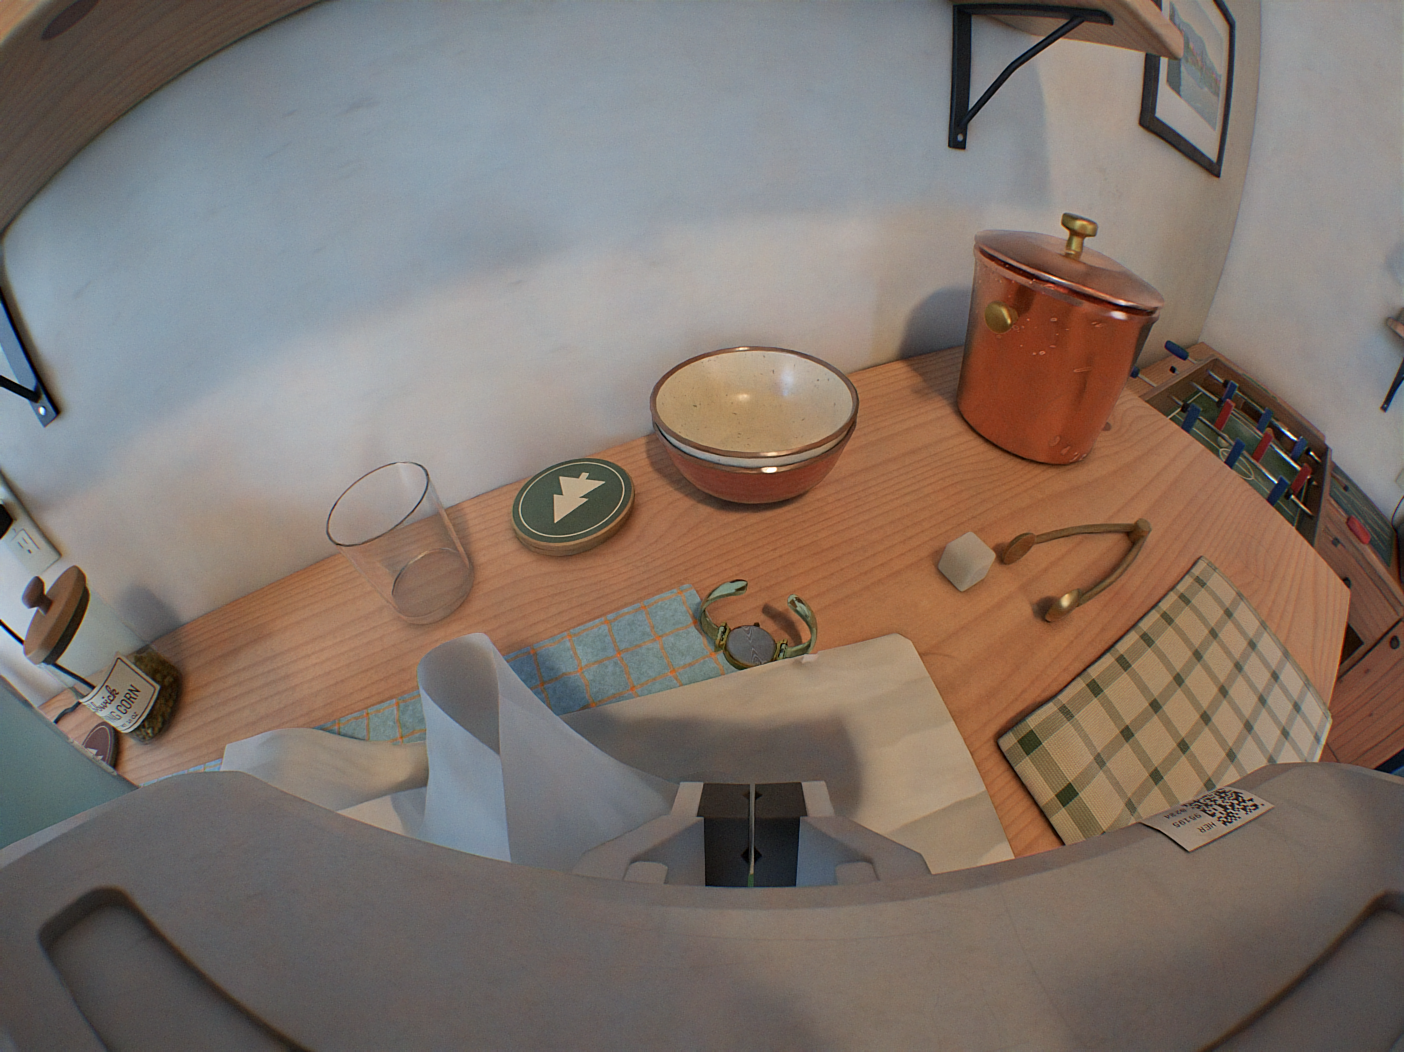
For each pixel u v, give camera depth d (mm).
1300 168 431
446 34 179
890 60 289
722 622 309
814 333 465
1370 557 456
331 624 322
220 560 319
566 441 427
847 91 303
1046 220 483
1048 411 351
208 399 244
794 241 388
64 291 120
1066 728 218
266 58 128
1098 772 195
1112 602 284
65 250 105
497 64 208
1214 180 581
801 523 364
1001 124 364
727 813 81
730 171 325
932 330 531
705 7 224
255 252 209
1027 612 290
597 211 309
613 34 221
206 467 270
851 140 337
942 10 258
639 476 415
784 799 85
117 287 152
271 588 351
